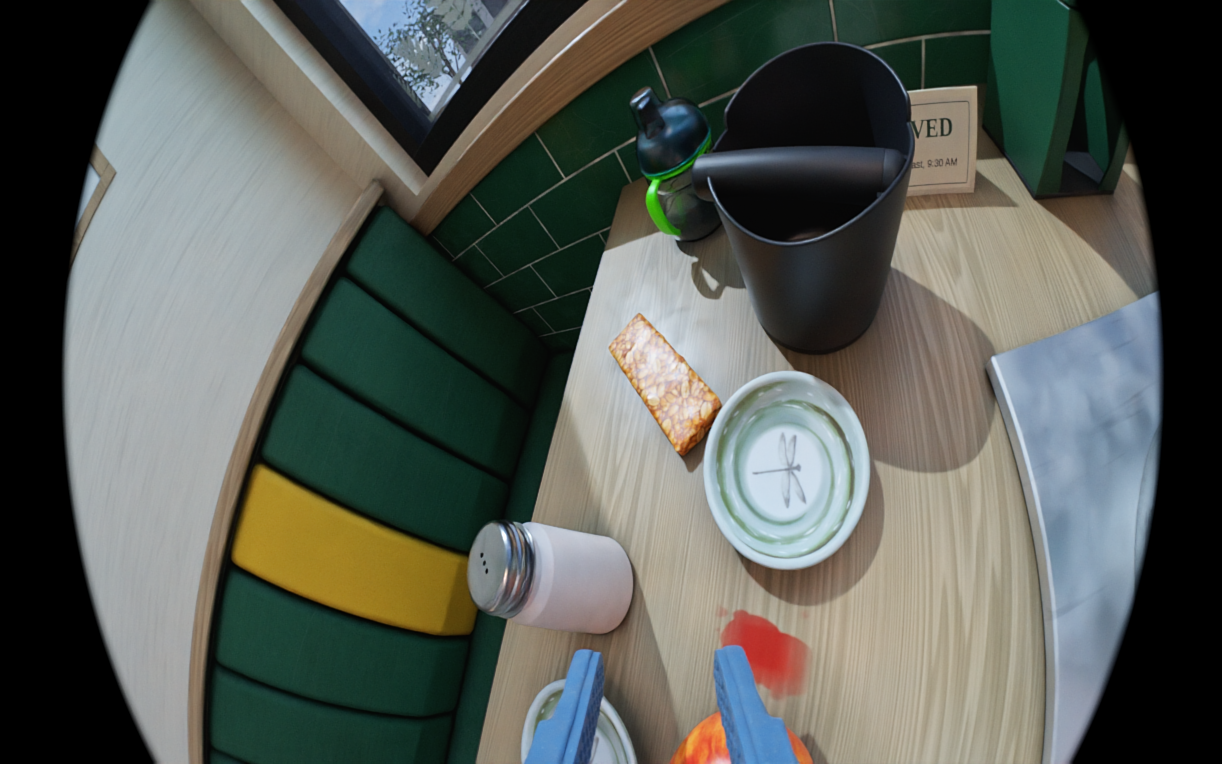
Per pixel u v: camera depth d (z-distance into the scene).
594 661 0.098
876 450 0.143
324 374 0.451
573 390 0.312
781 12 0.212
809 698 0.114
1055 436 0.068
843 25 0.195
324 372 0.447
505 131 0.394
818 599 0.133
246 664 0.251
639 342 0.266
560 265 0.616
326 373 0.449
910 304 0.156
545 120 0.371
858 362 0.167
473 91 0.411
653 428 0.239
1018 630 0.060
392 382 0.538
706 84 0.295
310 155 0.452
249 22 0.221
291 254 0.441
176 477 0.238
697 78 0.293
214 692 0.186
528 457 0.762
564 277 0.643
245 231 0.356
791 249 0.127
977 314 0.123
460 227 0.594
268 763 0.217
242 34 0.233
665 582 0.185
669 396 0.225
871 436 0.147
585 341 0.333
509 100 0.371
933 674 0.083
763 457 0.175
